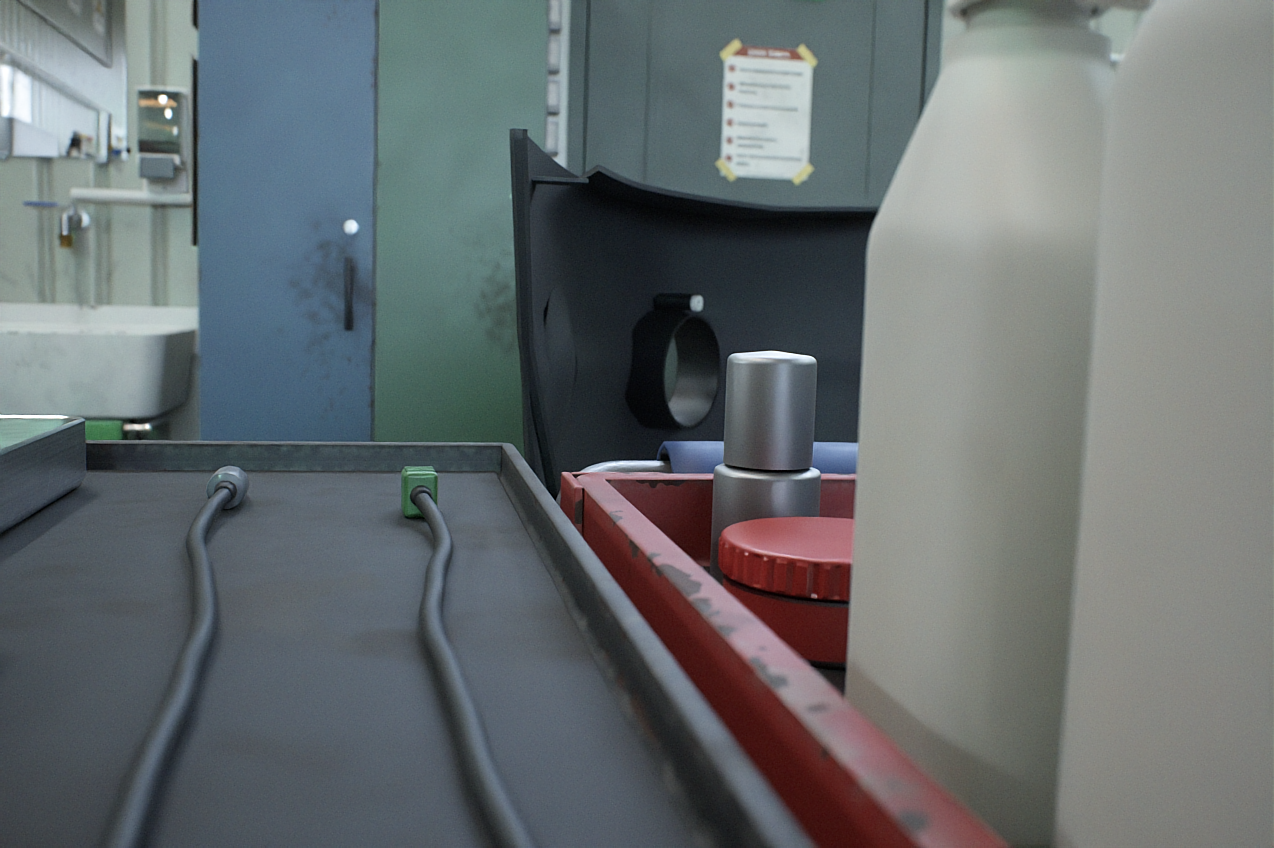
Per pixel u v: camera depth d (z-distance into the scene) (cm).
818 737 20.2
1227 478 15.6
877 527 26.9
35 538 39.3
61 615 30.3
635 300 101.4
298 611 31.5
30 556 36.7
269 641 28.7
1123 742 17.6
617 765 21.7
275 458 56.4
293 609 31.7
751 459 44.3
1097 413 18.7
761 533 39.0
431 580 33.1
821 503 50.6
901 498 25.5
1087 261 21.9
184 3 244.7
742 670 24.7
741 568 36.9
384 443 57.4
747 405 44.2
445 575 34.8
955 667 23.7
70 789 19.8
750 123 272.1
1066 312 22.0
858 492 28.7
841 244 116.2
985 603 23.1
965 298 23.2
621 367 98.5
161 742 20.6
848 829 18.8
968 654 23.5
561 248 82.4
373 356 216.2
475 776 19.8
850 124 277.1
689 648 29.2
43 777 20.2
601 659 28.9
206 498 48.0
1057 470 22.3
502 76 213.1
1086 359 22.0
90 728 22.6
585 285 91.1
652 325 101.1
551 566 38.6
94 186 245.5
